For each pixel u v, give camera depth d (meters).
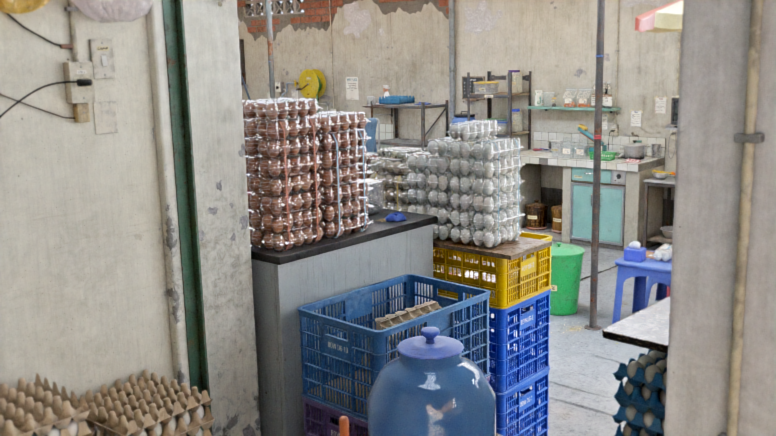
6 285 2.322
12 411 2.164
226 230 2.838
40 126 2.345
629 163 7.431
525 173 8.476
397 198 3.751
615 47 7.954
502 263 3.456
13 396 2.267
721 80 1.172
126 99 2.539
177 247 2.695
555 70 8.414
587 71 8.185
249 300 2.949
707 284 1.233
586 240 7.867
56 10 2.344
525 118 8.735
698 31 1.182
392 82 9.856
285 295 2.942
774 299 1.172
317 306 2.999
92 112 2.459
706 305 1.239
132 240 2.607
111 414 2.362
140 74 2.565
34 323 2.395
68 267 2.455
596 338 5.362
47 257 2.403
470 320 3.007
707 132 1.197
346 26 10.197
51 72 2.352
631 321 2.207
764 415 1.208
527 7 8.510
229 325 2.893
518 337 3.608
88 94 2.406
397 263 3.391
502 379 3.553
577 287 5.834
